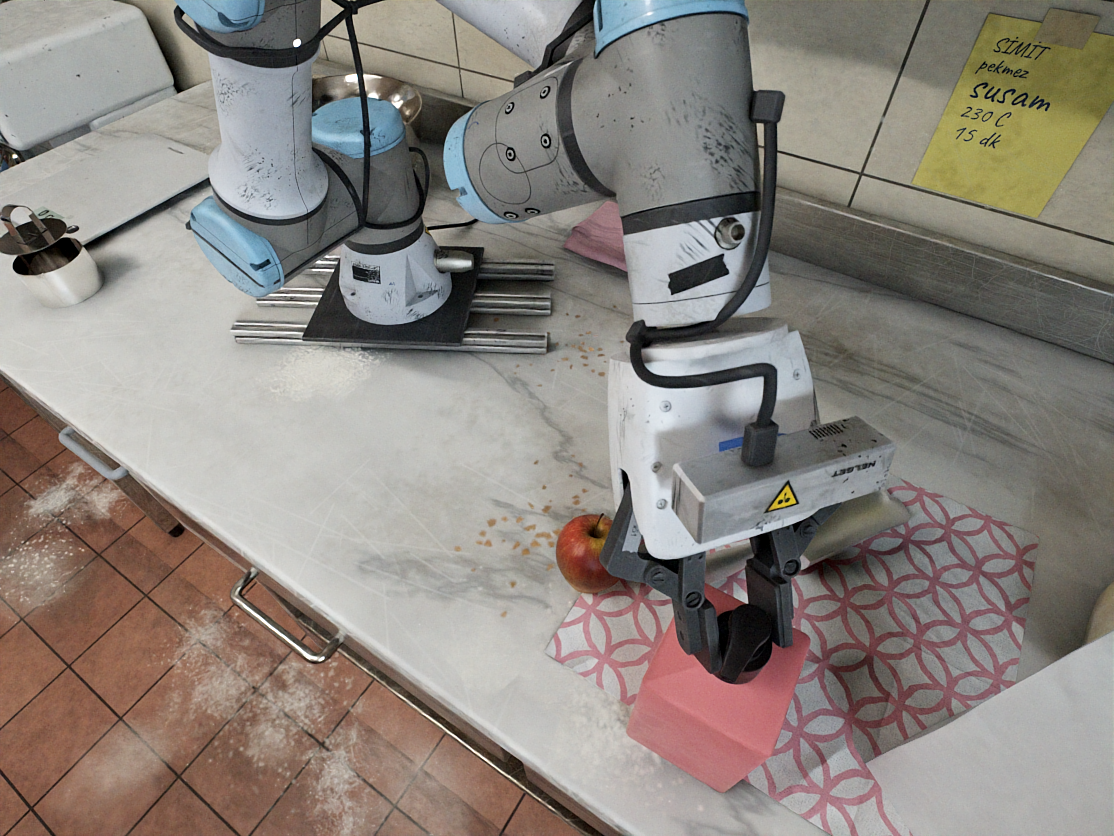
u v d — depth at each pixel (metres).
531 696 0.462
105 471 0.983
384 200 0.592
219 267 0.544
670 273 0.256
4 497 1.629
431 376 0.676
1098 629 0.450
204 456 0.610
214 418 0.641
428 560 0.535
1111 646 0.234
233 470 0.598
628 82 0.242
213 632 1.390
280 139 0.433
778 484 0.235
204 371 0.685
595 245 0.806
